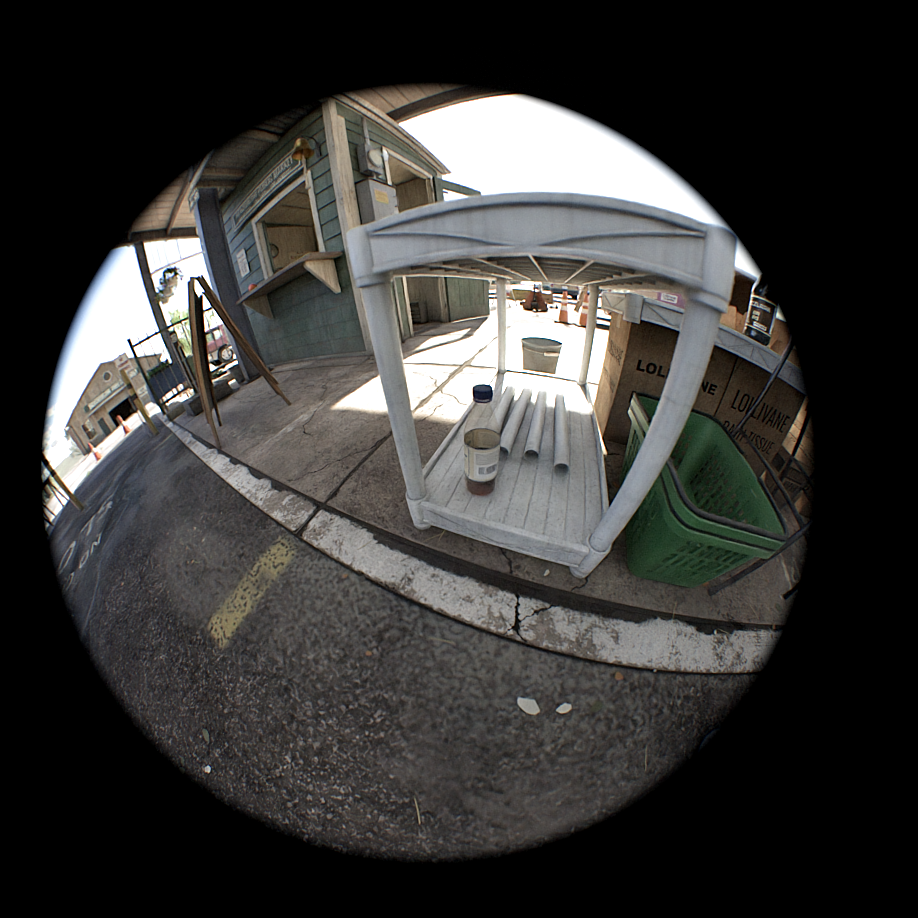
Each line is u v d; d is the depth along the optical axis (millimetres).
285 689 284
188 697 219
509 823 100
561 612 355
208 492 749
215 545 545
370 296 236
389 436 857
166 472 979
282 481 734
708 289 76
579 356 1432
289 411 1204
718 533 179
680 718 132
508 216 127
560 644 313
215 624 366
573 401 739
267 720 232
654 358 455
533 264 271
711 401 403
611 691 225
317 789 149
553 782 140
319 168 792
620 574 375
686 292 98
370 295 235
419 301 2908
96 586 357
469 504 466
